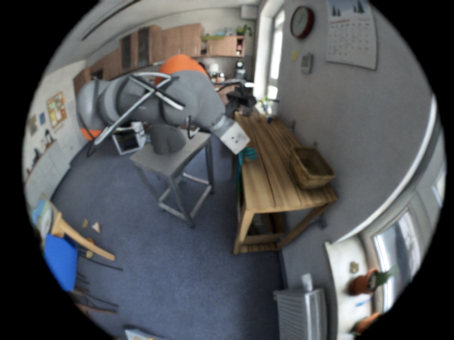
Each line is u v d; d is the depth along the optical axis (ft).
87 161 5.186
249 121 2.906
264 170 1.644
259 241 2.742
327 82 1.379
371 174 0.837
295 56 2.059
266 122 2.940
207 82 0.790
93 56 3.335
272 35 4.393
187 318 1.370
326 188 1.427
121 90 0.608
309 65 1.639
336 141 1.415
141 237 2.900
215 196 4.407
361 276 0.654
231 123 1.113
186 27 4.022
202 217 3.754
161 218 3.535
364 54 0.518
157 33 3.880
